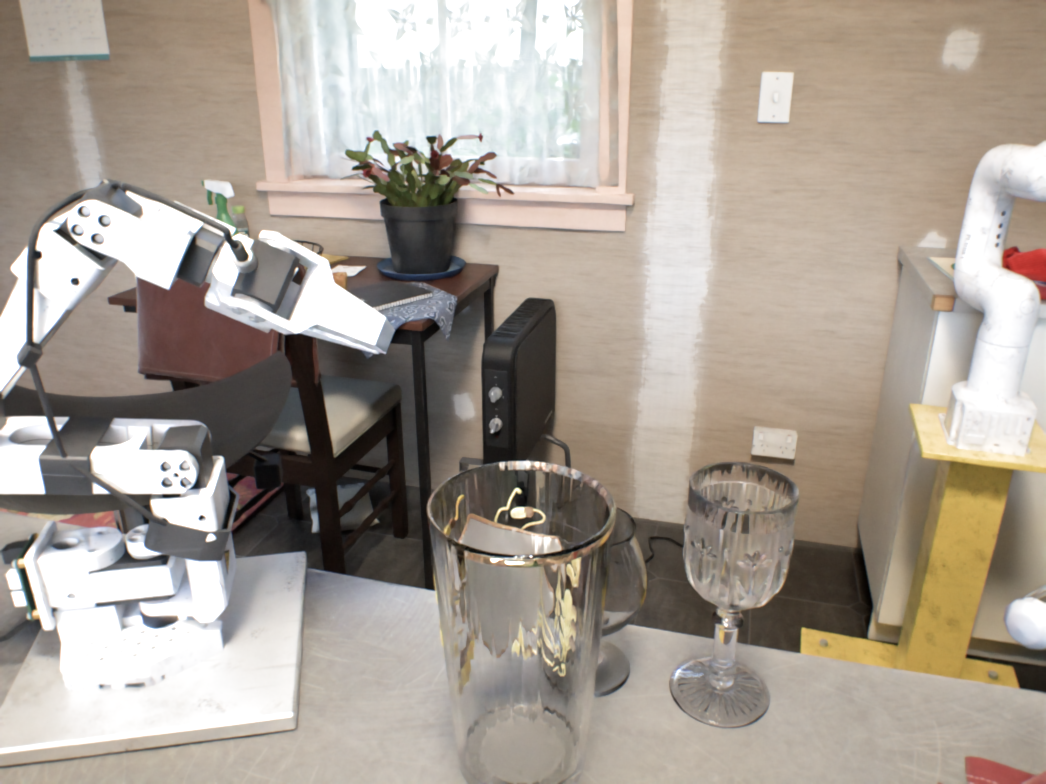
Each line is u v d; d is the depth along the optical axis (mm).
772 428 2186
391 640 527
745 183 1983
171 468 448
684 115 1965
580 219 2115
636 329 2196
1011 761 429
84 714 448
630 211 2086
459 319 2331
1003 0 1699
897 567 1746
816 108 1879
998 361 1318
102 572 472
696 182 2014
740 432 2219
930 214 1891
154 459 440
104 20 2301
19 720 443
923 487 1667
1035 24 1698
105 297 2662
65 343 2784
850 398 2101
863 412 2105
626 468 2355
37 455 428
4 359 406
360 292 1907
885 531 1819
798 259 2013
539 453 2417
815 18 1812
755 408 2182
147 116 2375
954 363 1562
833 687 484
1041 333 1498
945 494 1413
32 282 390
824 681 489
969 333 1534
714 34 1882
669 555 2219
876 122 1854
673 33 1906
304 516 2418
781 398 2152
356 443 1974
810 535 2270
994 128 1790
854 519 2217
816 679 490
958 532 1429
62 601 471
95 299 2677
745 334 2118
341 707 472
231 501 513
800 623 1944
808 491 2225
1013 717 458
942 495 1423
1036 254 1603
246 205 2390
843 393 2101
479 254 2243
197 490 462
